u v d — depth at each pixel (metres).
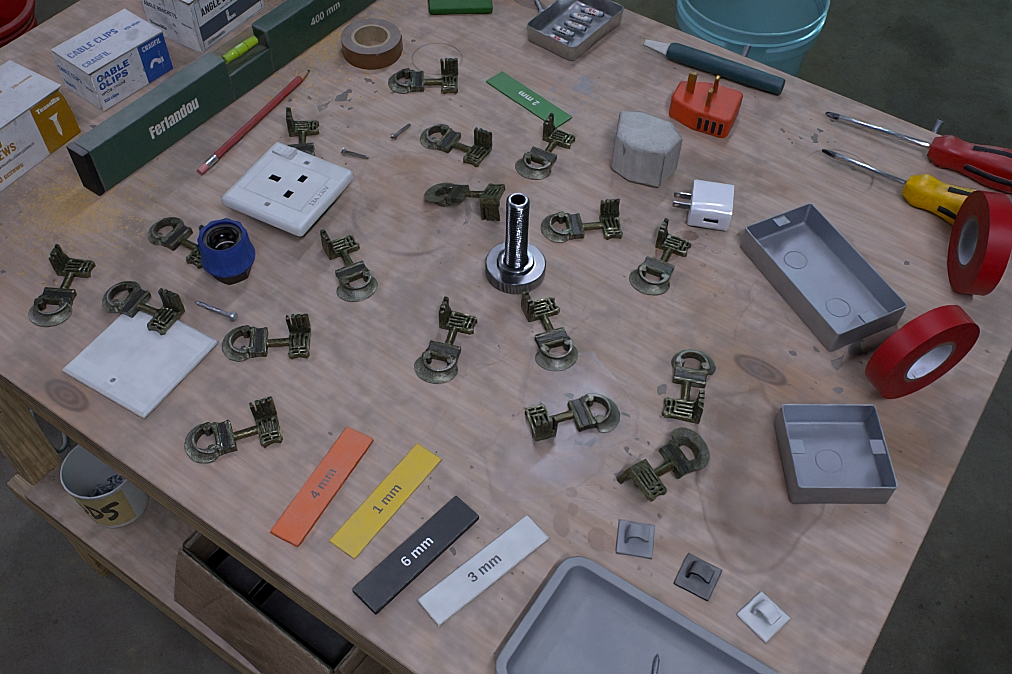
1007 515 1.611
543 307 0.821
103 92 0.958
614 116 0.979
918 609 1.510
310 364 0.788
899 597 1.521
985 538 1.585
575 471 0.732
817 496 0.709
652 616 0.655
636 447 0.746
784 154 0.950
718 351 0.803
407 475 0.726
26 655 1.443
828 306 0.832
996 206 0.788
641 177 0.910
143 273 0.843
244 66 0.971
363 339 0.804
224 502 0.711
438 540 0.690
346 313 0.820
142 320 0.803
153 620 1.478
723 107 0.953
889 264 0.865
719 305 0.833
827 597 0.675
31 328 0.805
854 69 2.322
